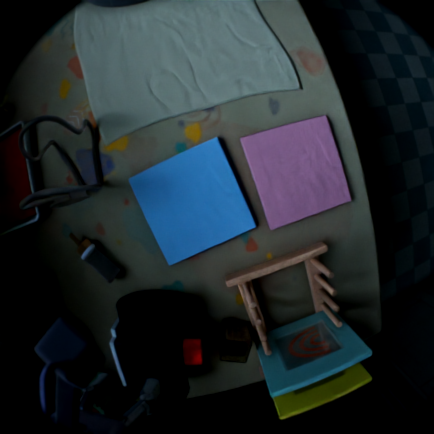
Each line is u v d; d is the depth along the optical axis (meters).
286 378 0.250
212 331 0.361
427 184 1.302
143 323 0.269
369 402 1.137
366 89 1.181
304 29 0.302
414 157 1.266
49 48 0.269
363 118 1.206
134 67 0.293
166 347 0.275
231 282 0.328
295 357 0.279
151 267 0.338
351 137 0.334
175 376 0.282
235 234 0.331
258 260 0.349
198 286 0.348
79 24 0.267
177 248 0.327
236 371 0.377
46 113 0.289
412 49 1.153
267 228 0.343
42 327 0.338
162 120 0.309
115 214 0.323
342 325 0.304
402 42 1.141
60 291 0.332
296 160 0.323
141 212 0.326
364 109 1.198
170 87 0.303
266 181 0.324
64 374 0.079
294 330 0.333
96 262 0.307
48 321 0.335
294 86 0.315
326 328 0.311
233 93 0.311
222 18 0.290
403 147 1.251
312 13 1.084
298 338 0.313
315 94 0.320
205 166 0.314
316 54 0.310
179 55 0.296
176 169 0.312
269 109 0.319
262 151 0.317
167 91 0.303
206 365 0.370
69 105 0.292
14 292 0.325
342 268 0.363
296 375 0.249
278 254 0.350
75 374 0.082
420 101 1.215
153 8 0.277
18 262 0.318
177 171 0.312
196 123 0.314
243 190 0.333
